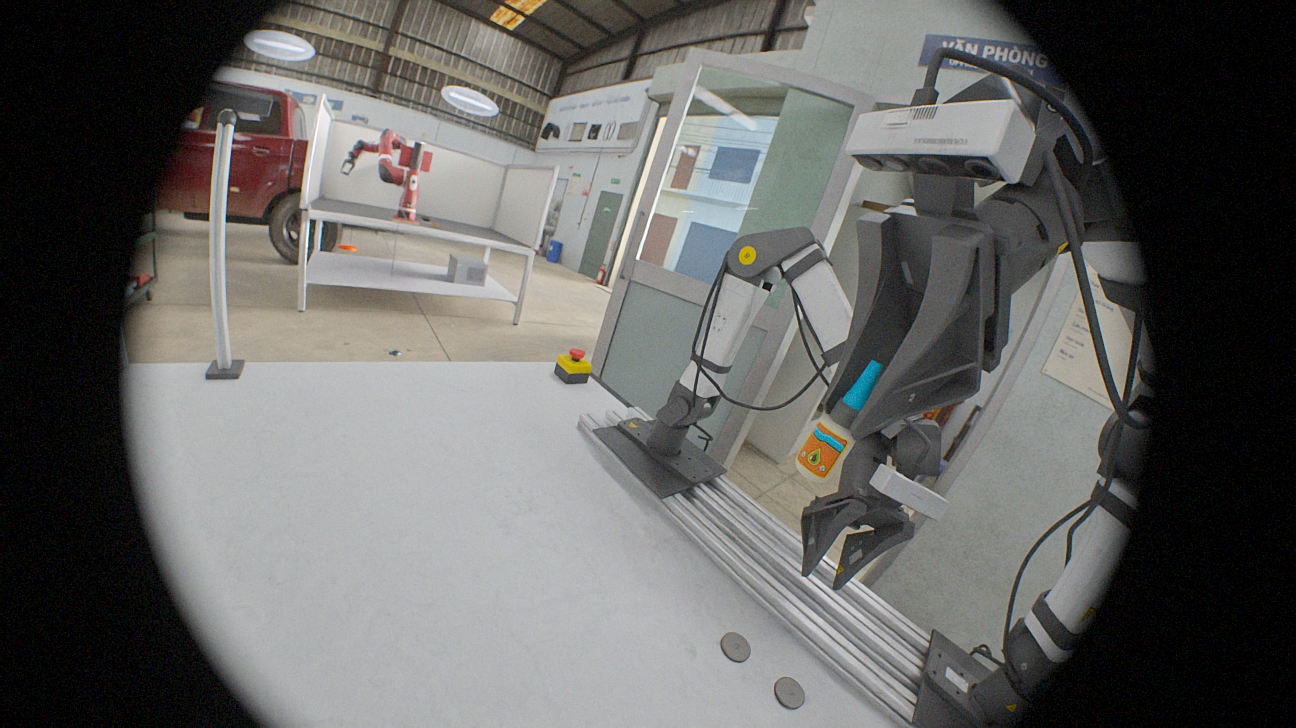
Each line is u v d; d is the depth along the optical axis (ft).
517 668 0.914
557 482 1.792
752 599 1.438
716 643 1.191
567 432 2.259
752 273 1.589
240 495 0.984
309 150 5.667
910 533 1.103
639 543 1.579
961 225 0.418
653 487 1.816
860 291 0.638
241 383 1.482
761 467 7.553
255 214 8.184
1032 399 2.848
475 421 2.033
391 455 1.536
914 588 3.653
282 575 0.838
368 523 1.169
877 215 0.563
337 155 8.628
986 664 2.864
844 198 4.352
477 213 12.433
